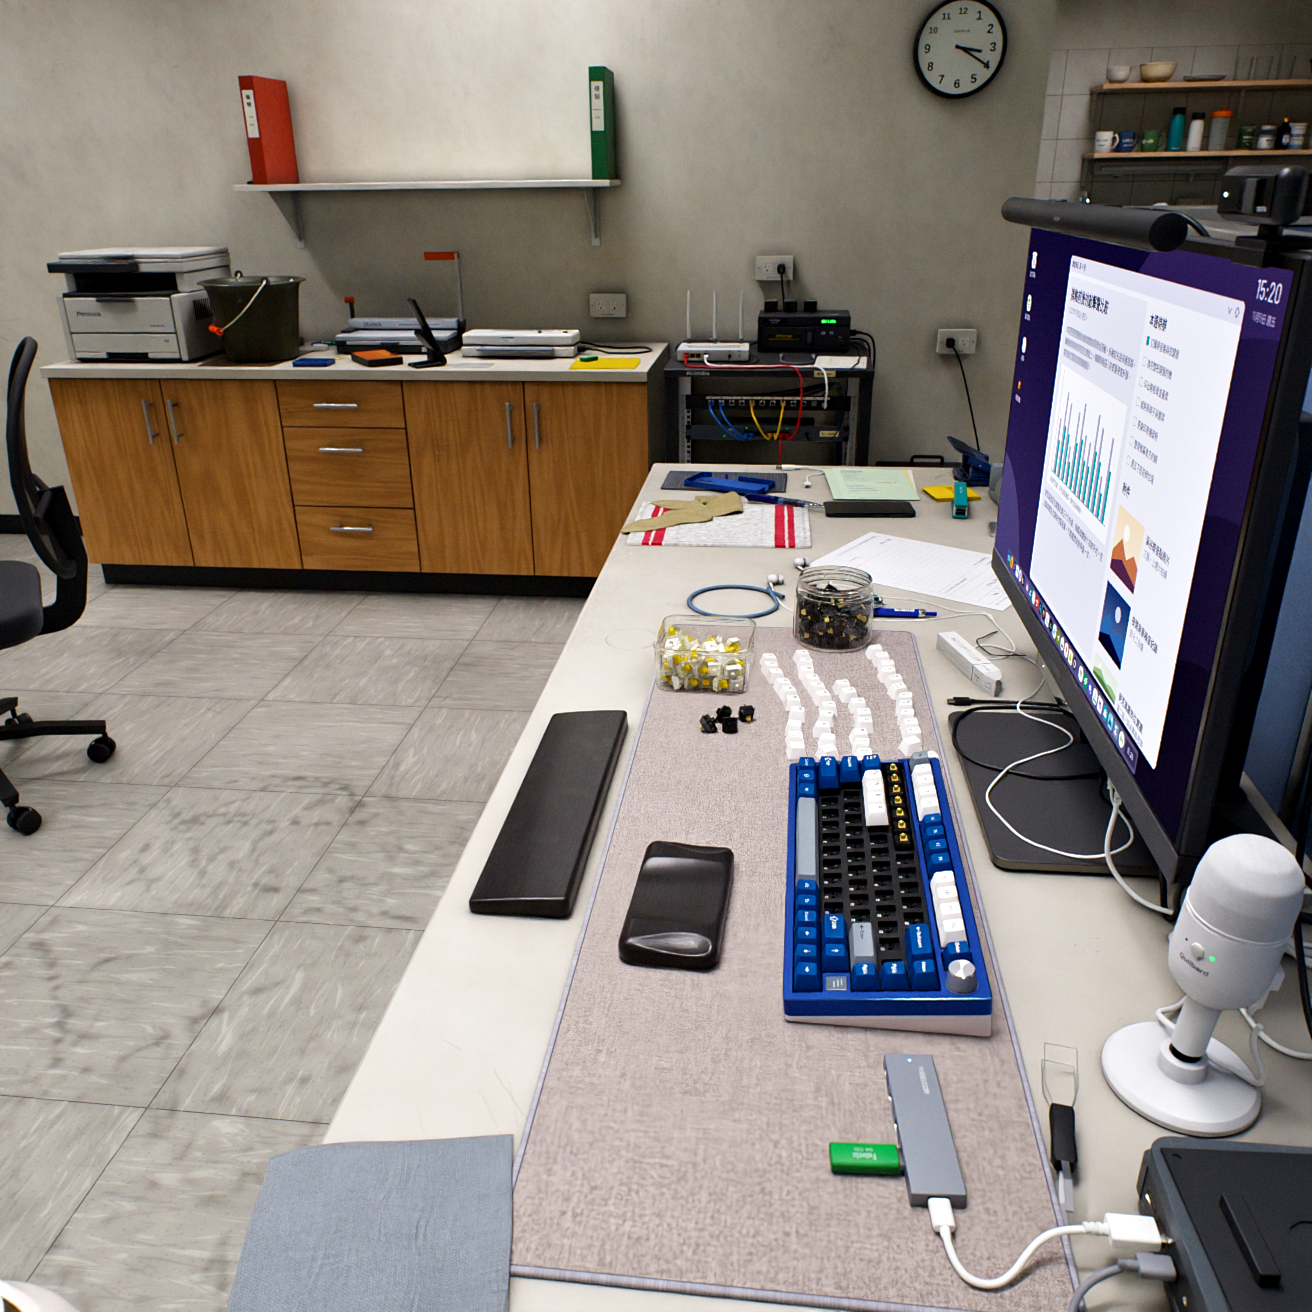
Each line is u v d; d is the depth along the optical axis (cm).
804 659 125.2
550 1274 56.5
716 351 324.8
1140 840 90.7
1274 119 541.5
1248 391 59.2
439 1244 58.4
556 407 328.3
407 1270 56.4
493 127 352.8
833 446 380.7
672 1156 63.3
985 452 375.4
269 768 257.3
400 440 338.2
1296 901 58.7
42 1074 169.8
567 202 359.2
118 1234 143.8
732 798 99.4
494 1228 58.9
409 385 331.0
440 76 348.6
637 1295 55.8
